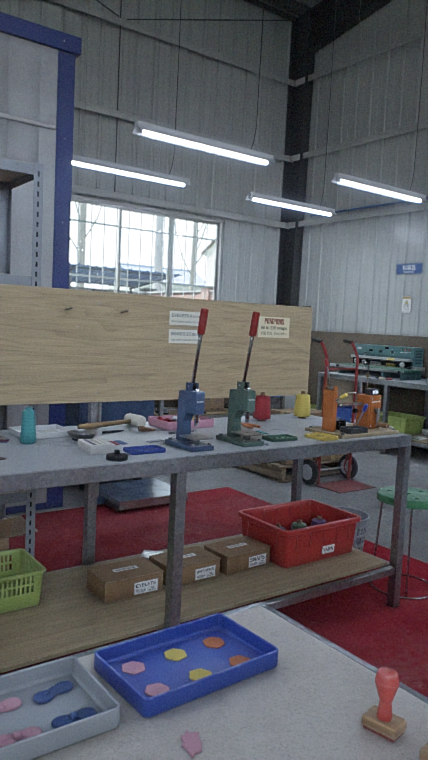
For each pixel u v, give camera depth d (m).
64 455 2.048
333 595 2.962
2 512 2.908
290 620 0.992
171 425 2.625
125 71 7.206
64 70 3.863
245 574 2.646
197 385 2.259
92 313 2.574
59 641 2.025
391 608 2.853
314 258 8.424
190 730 0.711
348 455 5.258
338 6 7.971
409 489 3.151
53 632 2.081
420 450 6.790
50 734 0.659
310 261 8.484
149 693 0.768
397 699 0.791
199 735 0.703
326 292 8.257
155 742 0.688
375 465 5.911
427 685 2.240
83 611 2.240
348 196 7.937
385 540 3.788
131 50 7.223
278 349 3.180
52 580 2.491
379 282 7.566
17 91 3.717
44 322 2.460
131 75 7.253
